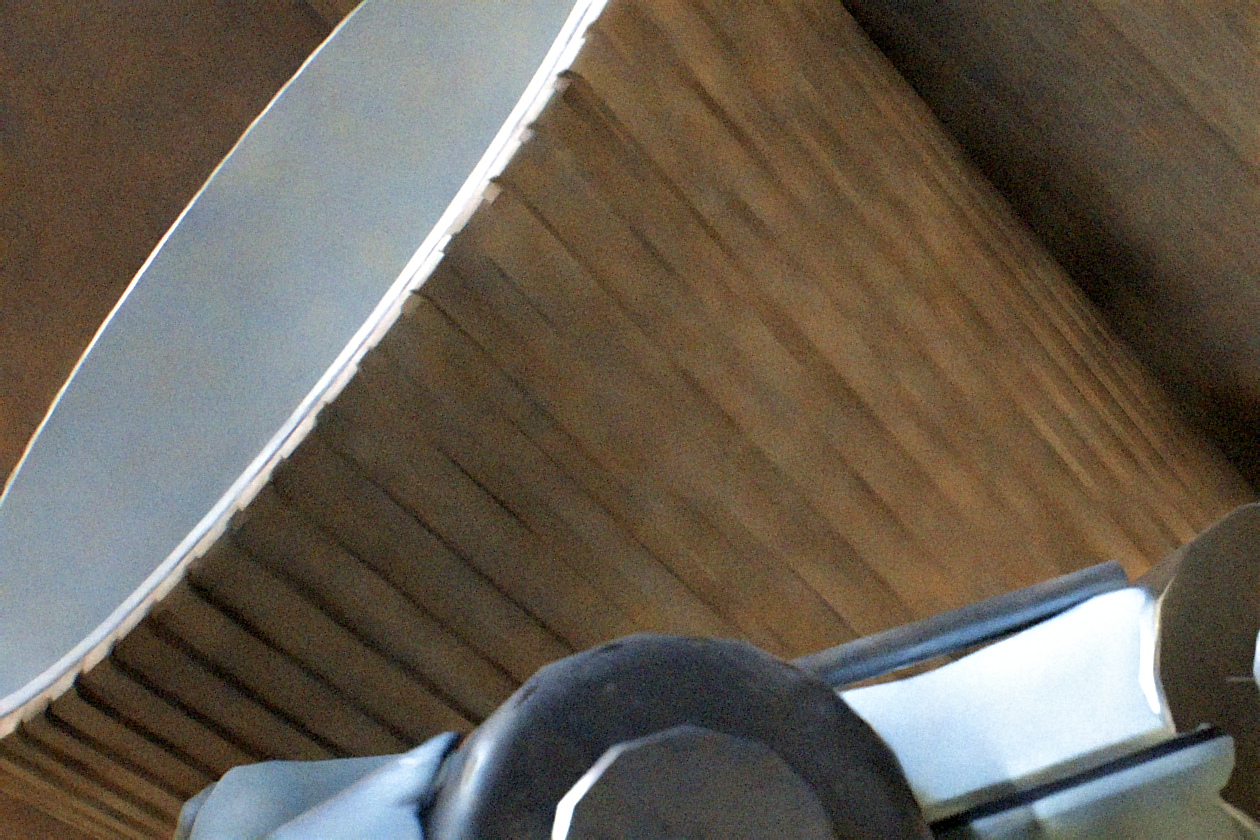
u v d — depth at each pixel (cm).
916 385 23.4
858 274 23.3
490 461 21.2
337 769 18.5
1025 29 23.6
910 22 25.5
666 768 13.0
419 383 20.6
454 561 21.2
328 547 20.8
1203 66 21.6
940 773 14.0
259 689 21.4
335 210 29.6
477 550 21.4
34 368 44.2
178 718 21.4
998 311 24.6
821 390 22.7
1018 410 24.5
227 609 20.9
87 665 21.1
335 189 29.6
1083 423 25.1
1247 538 14.8
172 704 21.3
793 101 23.1
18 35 44.3
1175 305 26.4
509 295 21.0
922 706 14.2
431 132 29.5
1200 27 21.1
